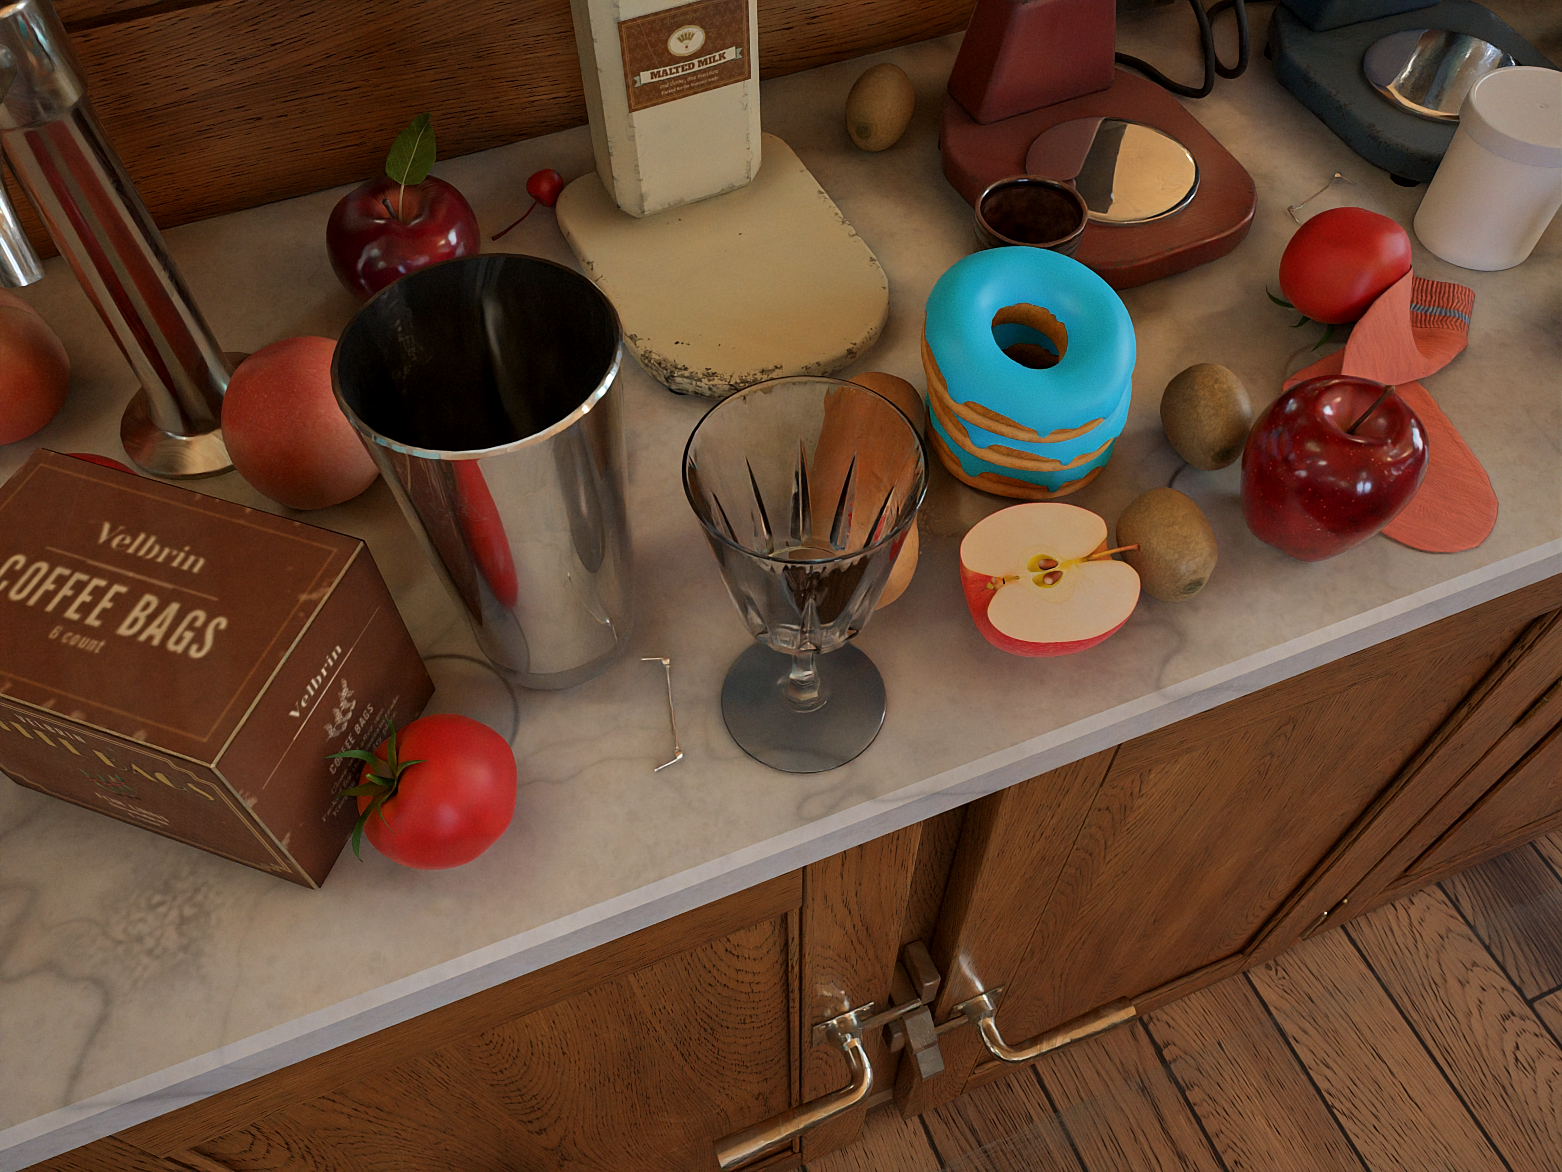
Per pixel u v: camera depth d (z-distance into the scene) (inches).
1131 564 21.84
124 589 17.68
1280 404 21.54
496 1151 30.18
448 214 25.13
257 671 16.83
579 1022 25.19
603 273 26.76
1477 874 56.84
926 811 21.06
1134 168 27.90
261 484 22.68
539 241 28.63
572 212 27.99
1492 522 23.24
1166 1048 52.65
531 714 21.33
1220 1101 51.37
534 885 19.52
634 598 21.39
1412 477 20.73
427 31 27.76
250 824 17.60
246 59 26.75
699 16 24.20
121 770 17.63
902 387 23.35
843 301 26.08
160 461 24.55
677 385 25.17
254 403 21.99
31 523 18.42
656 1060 29.35
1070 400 20.33
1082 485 23.46
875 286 26.34
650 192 26.90
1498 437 24.54
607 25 23.78
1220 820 31.84
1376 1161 49.93
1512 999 53.54
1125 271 26.36
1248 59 30.05
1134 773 25.34
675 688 21.57
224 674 16.81
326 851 19.42
